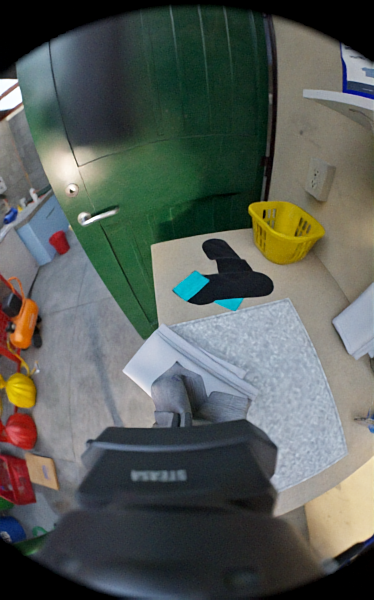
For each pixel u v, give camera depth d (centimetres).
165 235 77.2
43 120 21.0
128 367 34.4
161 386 25.7
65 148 32.5
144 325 121.3
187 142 46.5
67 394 113.2
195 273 48.9
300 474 21.1
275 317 40.8
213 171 58.7
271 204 50.4
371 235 28.7
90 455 7.3
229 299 44.7
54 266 202.8
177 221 73.8
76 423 100.7
